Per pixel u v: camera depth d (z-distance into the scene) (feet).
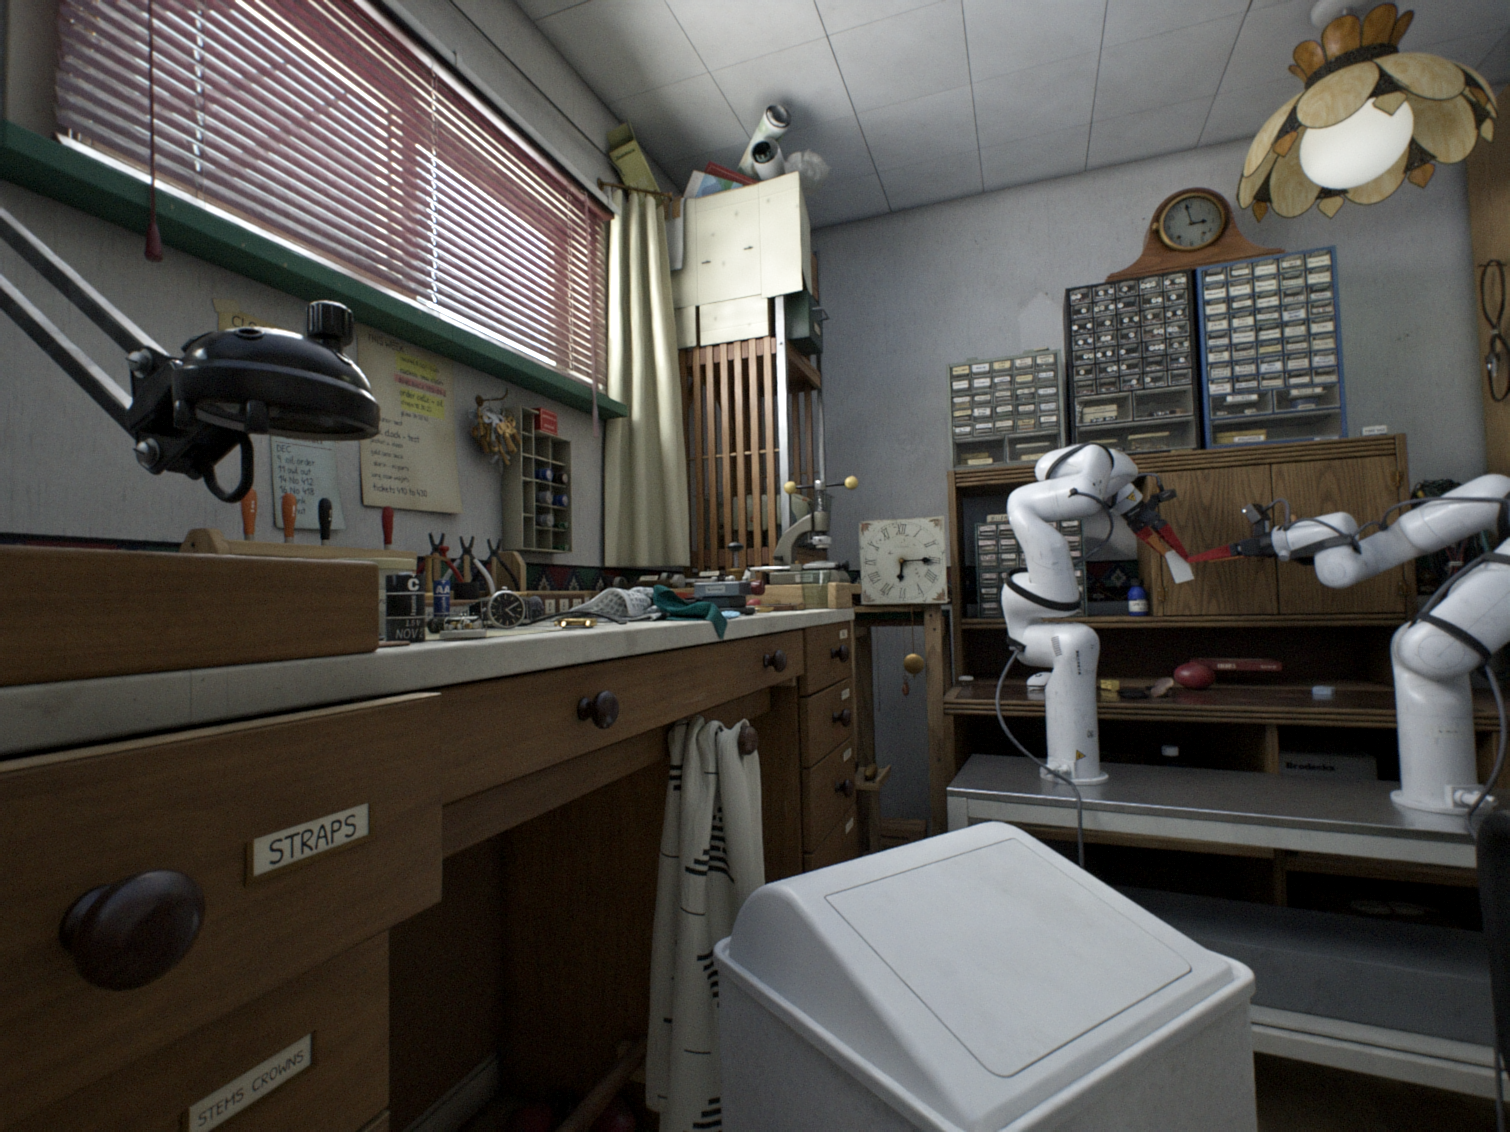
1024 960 1.917
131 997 0.892
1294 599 6.062
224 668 1.120
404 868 1.281
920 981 1.789
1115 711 5.526
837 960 1.837
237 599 1.140
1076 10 5.516
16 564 0.893
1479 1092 3.596
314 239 3.546
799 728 4.097
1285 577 6.090
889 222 8.375
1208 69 6.179
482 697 1.674
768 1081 1.976
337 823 1.161
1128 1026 1.755
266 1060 1.173
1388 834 3.768
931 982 1.792
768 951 2.061
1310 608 6.021
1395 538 4.874
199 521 3.145
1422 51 6.026
